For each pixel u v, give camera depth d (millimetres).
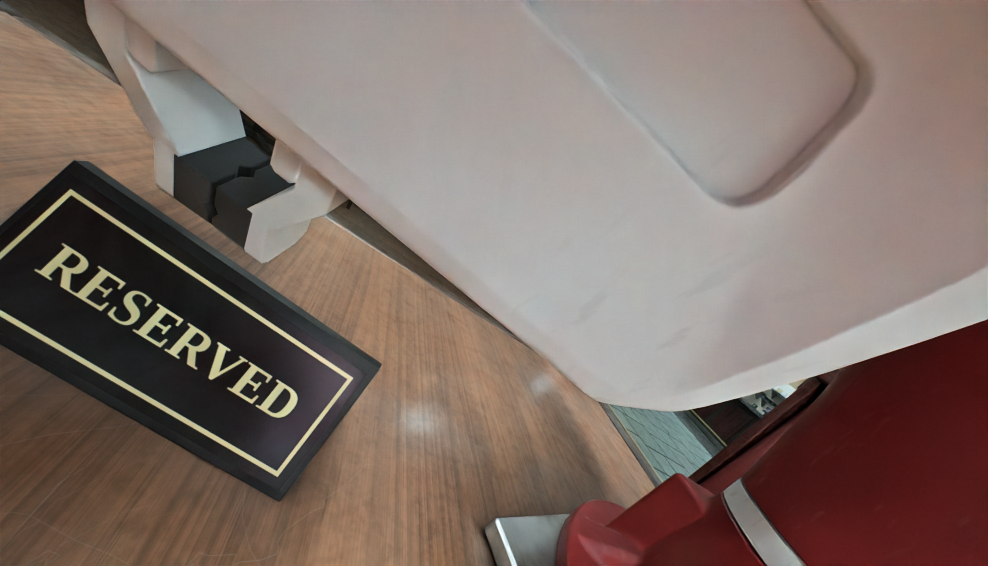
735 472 721
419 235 57
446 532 163
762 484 161
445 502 176
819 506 135
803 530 135
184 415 119
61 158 183
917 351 134
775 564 135
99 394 113
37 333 109
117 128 237
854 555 121
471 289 61
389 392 213
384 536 142
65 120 208
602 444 389
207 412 120
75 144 198
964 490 109
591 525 202
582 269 51
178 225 124
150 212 120
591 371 62
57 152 184
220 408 121
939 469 114
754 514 153
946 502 111
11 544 81
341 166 54
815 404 169
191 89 75
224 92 54
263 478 124
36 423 99
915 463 119
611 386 62
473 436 237
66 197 113
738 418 6276
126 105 269
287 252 260
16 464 91
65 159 184
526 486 233
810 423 161
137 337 116
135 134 246
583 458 327
